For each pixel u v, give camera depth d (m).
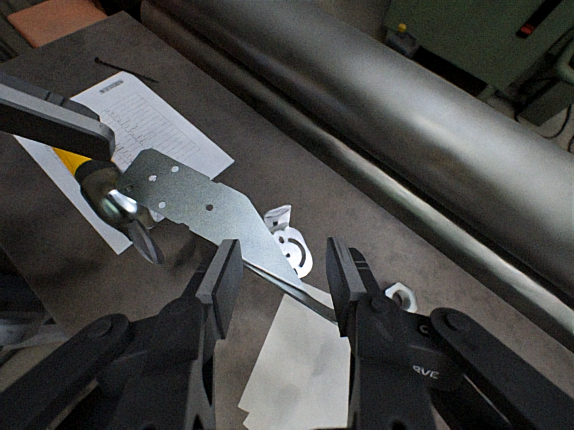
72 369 0.051
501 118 0.207
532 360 0.228
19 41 1.051
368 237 0.266
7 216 0.249
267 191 0.280
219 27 0.296
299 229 0.264
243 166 0.291
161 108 0.317
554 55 1.421
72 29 0.419
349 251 0.099
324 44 0.239
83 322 0.216
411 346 0.059
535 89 1.615
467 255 0.288
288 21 0.250
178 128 0.307
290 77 0.271
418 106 0.216
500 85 1.456
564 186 0.187
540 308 0.268
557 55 1.413
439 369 0.059
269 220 0.221
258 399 0.201
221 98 0.332
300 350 0.217
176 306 0.064
